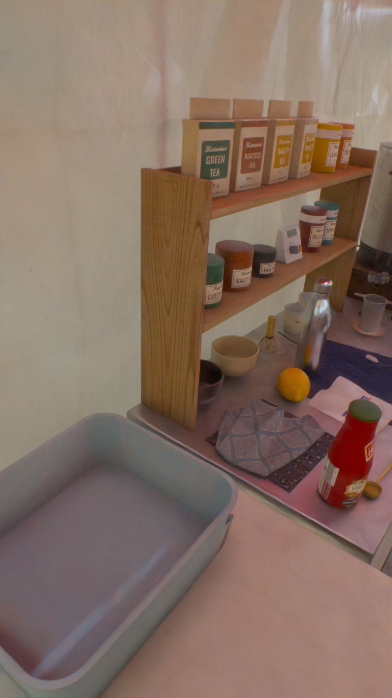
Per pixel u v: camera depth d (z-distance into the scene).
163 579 0.566
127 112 0.969
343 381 1.189
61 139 0.884
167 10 0.965
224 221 1.401
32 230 0.887
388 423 1.075
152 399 1.056
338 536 0.803
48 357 1.046
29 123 0.839
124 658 0.574
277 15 1.187
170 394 1.010
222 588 0.702
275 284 1.107
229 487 0.710
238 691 0.578
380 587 0.715
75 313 1.032
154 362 1.003
